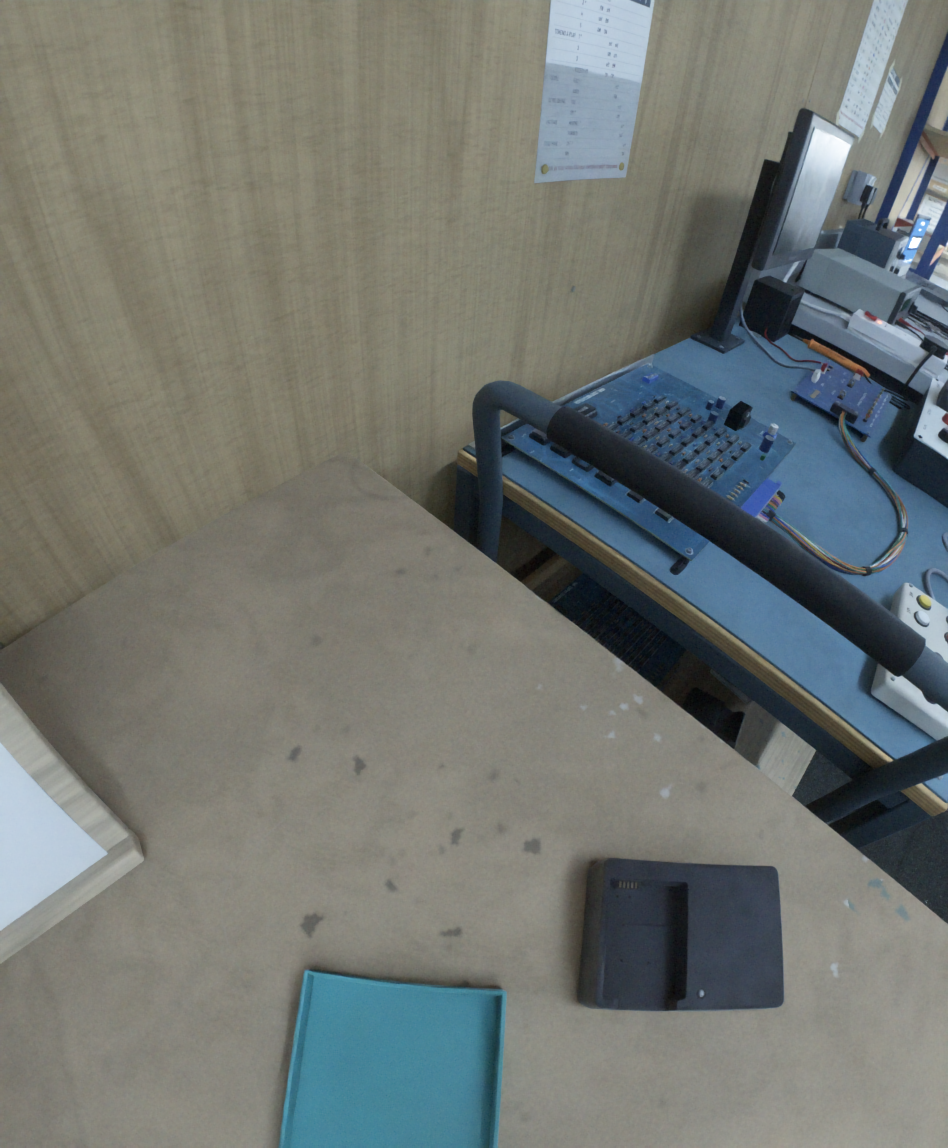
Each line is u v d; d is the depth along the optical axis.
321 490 0.396
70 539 0.297
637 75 0.361
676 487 0.294
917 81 0.905
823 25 0.476
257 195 0.251
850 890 0.221
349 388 0.399
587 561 0.455
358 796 0.253
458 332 0.443
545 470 0.487
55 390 0.238
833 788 1.137
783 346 0.762
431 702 0.289
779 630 0.381
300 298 0.318
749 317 0.773
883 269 0.856
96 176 0.186
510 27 0.264
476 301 0.433
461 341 0.453
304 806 0.247
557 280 0.488
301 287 0.313
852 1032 0.174
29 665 0.283
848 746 0.335
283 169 0.250
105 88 0.160
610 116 0.379
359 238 0.317
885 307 0.772
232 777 0.253
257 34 0.185
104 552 0.323
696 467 0.481
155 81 0.173
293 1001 0.188
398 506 0.387
